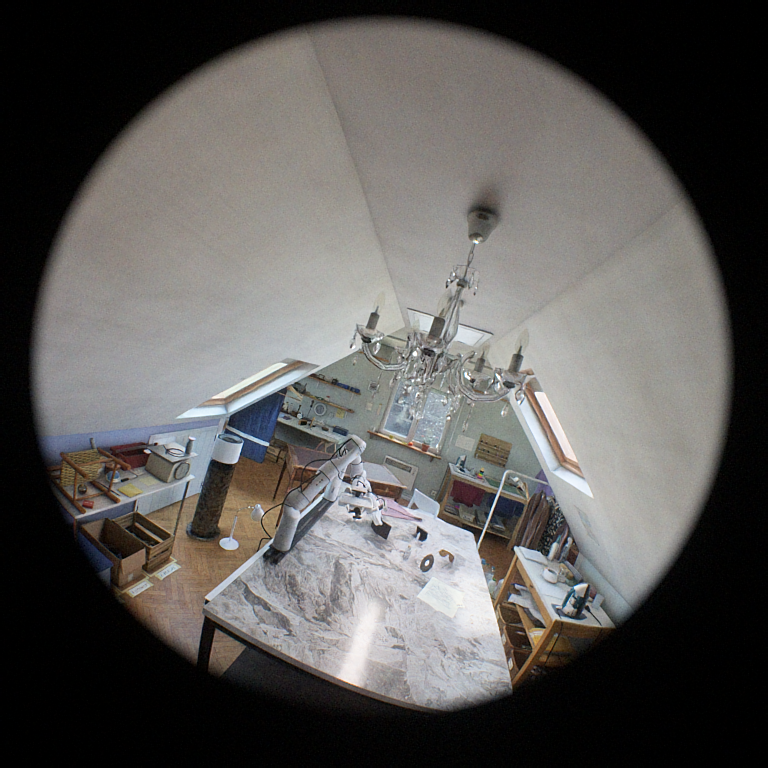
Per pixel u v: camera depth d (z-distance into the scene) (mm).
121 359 1266
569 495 2396
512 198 806
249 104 581
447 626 1378
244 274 1164
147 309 1058
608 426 1350
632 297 867
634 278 823
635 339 936
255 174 767
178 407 2286
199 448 3100
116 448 2019
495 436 5264
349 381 5716
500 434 5254
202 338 1474
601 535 1997
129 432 2186
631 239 761
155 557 2017
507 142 626
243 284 1223
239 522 3065
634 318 899
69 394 1274
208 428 3153
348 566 1644
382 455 5517
